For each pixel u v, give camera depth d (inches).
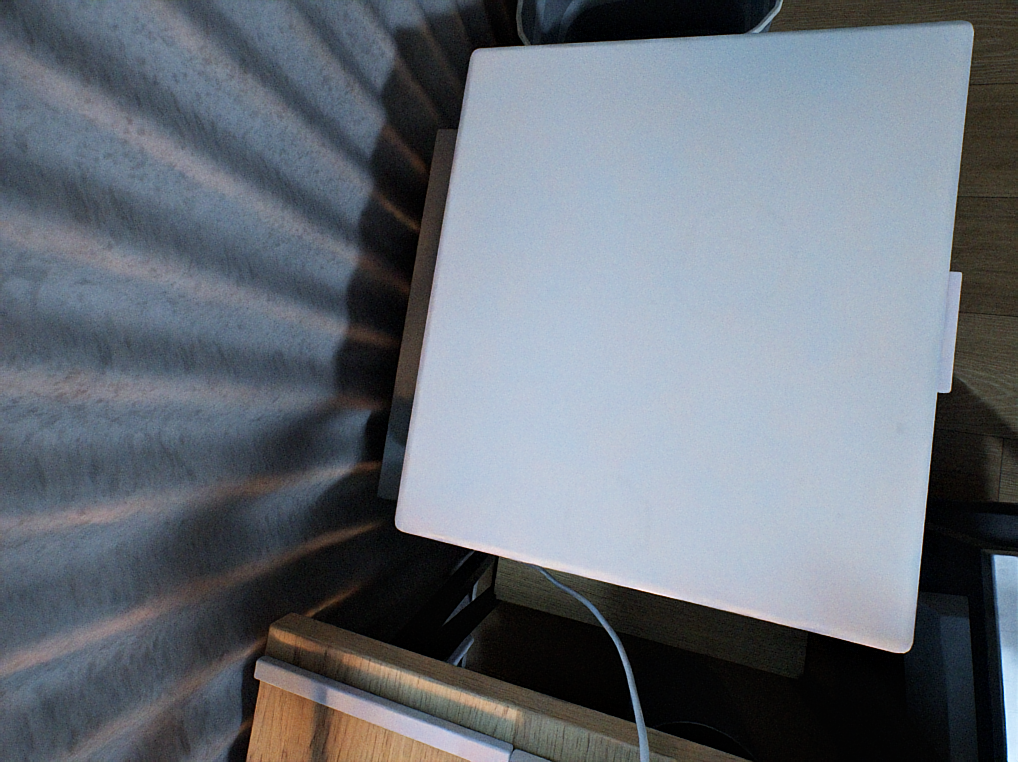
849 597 11.72
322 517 20.65
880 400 11.95
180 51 12.21
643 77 14.35
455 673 15.19
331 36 17.51
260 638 17.42
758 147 13.30
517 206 15.02
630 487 13.33
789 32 13.42
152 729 14.38
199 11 12.41
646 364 13.54
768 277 12.91
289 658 16.05
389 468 21.75
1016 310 35.36
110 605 12.05
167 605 13.70
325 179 18.33
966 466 35.24
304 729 15.65
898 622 11.41
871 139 12.57
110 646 12.77
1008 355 35.23
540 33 30.66
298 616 17.17
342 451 21.29
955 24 12.34
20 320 9.92
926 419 11.68
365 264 20.96
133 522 12.74
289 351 17.95
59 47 9.73
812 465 12.21
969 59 12.24
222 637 15.97
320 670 15.71
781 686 36.98
